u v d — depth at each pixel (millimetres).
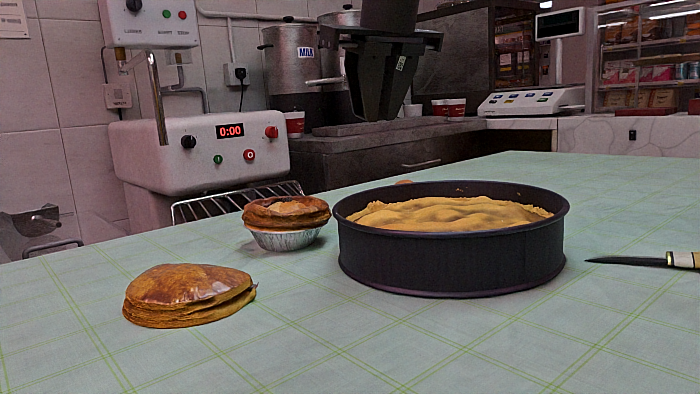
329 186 1416
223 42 1792
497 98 1895
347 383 330
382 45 464
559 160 1217
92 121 1539
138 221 1497
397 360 354
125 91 1563
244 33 1842
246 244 677
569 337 369
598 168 1067
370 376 336
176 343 404
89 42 1508
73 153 1515
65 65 1473
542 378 320
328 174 1409
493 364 340
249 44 1861
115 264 629
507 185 642
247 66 1817
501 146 2535
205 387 337
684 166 1019
